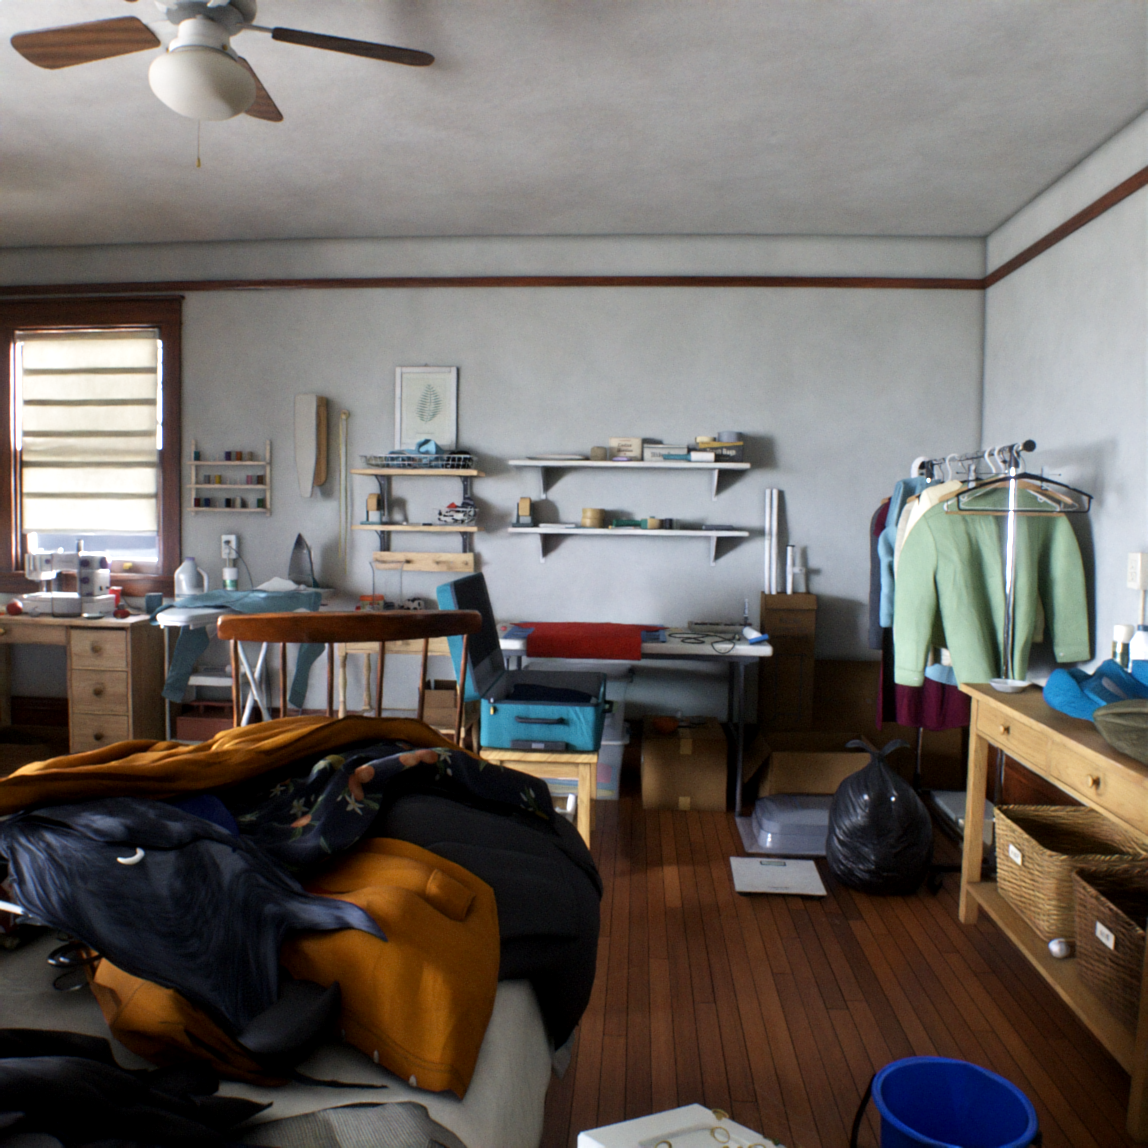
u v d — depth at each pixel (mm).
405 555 4451
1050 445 3520
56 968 1234
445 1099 984
